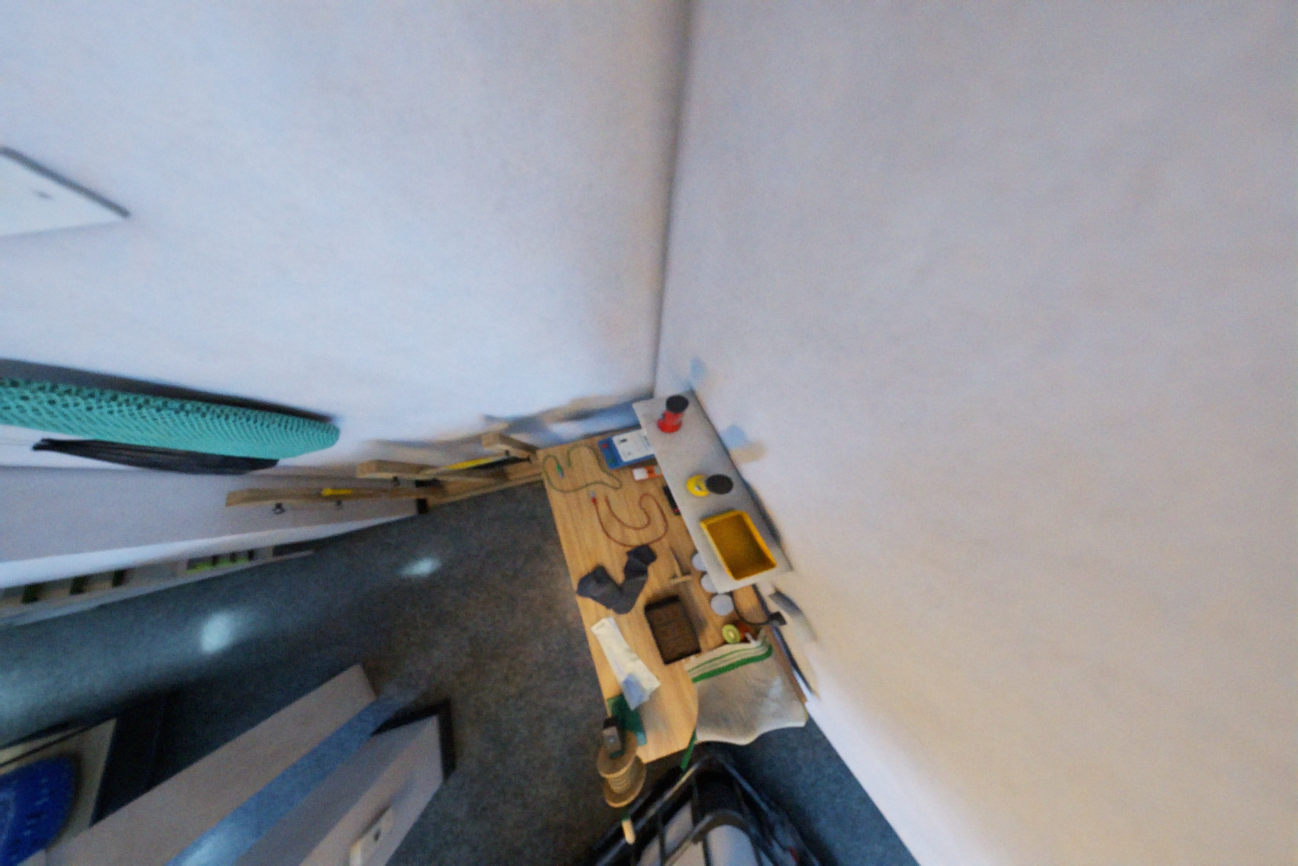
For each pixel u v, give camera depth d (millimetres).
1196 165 91
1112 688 163
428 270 439
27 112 224
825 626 511
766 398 393
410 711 1374
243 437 601
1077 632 168
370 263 406
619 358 884
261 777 990
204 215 310
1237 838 140
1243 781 131
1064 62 105
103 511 728
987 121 126
